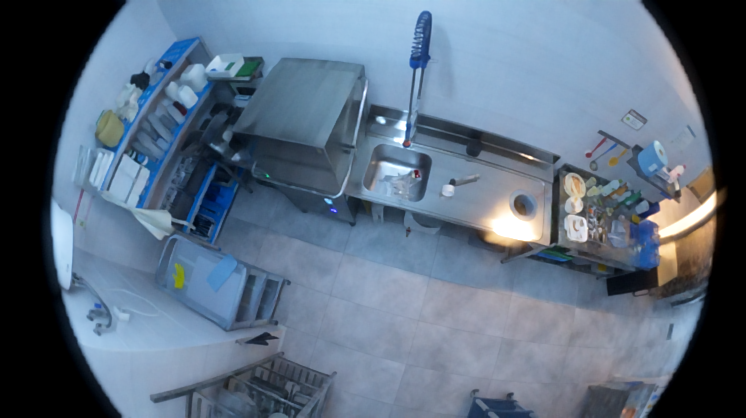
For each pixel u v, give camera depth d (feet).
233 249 8.699
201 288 5.460
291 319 7.920
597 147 4.877
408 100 6.084
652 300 7.468
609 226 5.826
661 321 6.991
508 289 8.141
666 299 6.478
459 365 7.369
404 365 7.426
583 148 5.385
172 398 2.474
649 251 5.053
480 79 4.811
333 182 5.618
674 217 8.780
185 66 5.826
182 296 5.442
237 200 9.337
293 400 4.959
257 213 9.149
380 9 3.888
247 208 9.221
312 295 8.191
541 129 5.456
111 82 3.302
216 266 5.629
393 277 8.373
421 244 8.719
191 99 5.599
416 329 7.808
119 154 3.736
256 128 4.491
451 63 4.673
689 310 6.610
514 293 8.087
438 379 7.237
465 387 7.102
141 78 4.003
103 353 1.375
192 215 6.857
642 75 2.734
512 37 3.631
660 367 5.947
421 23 2.900
